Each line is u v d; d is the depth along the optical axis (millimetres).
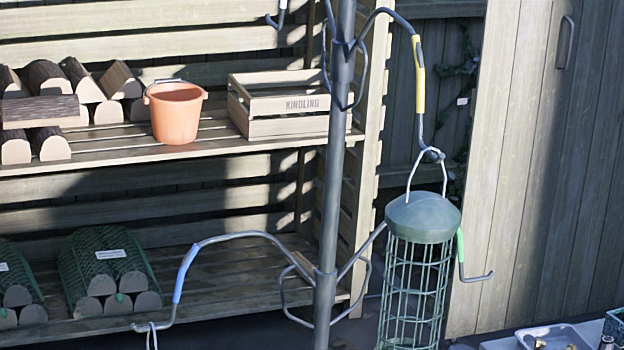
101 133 3852
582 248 4131
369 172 4042
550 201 3979
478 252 3952
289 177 4694
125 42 4102
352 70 1599
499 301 4083
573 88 3815
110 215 4364
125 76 3941
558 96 3804
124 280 3953
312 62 4355
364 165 4022
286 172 4571
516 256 4025
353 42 1583
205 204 4496
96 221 4353
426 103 4901
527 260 4052
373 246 4819
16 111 3625
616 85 3880
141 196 4573
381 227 1740
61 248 4344
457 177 5060
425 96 4885
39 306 3878
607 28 3766
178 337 4097
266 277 4310
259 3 4231
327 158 1657
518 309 4135
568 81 3794
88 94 3868
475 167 3796
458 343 4143
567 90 3808
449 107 4951
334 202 1679
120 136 3840
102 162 3654
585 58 3783
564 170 3946
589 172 3994
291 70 4087
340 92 1609
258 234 1664
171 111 3728
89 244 4100
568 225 4058
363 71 1537
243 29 4251
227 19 4358
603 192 4058
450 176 4609
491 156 3802
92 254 4041
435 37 4783
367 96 3924
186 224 4502
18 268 3978
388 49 3867
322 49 1659
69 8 3972
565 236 4075
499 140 3787
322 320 1762
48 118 3664
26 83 4026
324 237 1705
